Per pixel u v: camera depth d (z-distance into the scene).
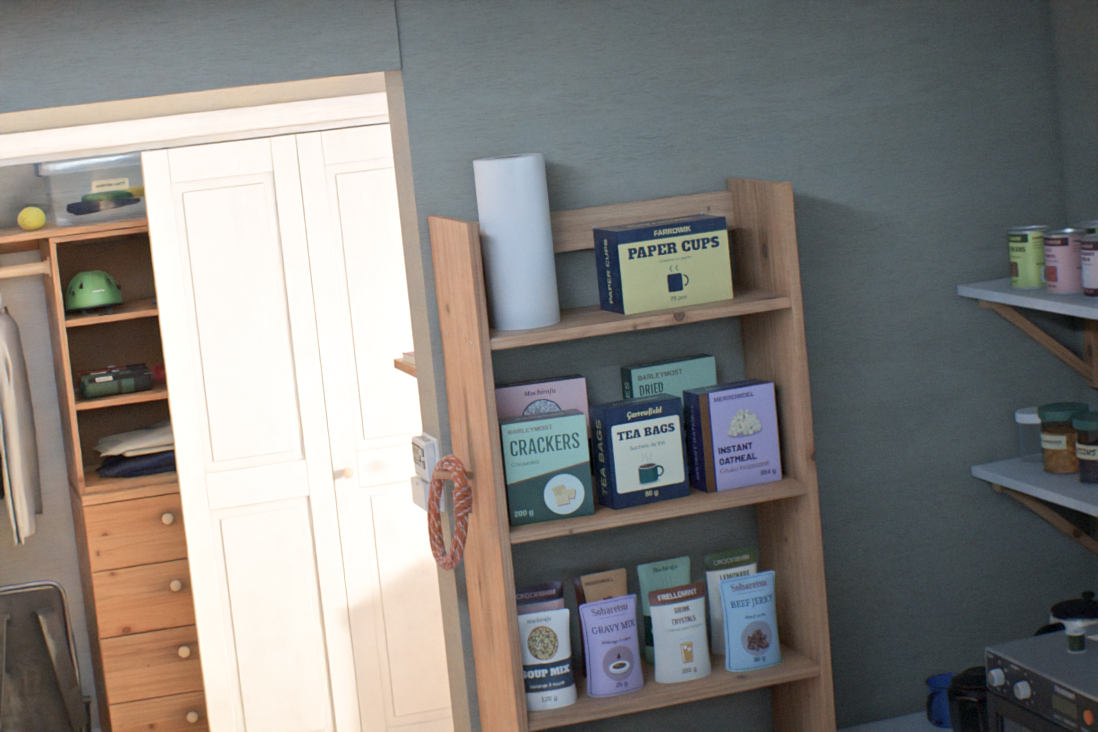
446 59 3.721
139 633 6.747
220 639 6.458
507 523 3.530
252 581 6.477
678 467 3.653
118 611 6.725
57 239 6.659
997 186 3.984
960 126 3.960
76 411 7.072
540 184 3.587
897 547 3.972
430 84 3.717
